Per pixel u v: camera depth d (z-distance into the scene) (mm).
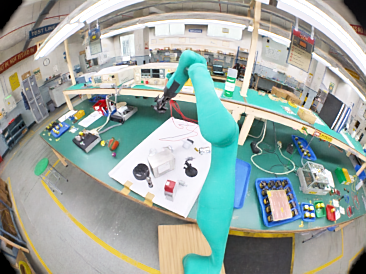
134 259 803
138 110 1356
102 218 1073
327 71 2723
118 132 1047
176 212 556
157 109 701
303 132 1197
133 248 891
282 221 484
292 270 510
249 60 723
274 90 2962
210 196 261
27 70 1551
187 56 391
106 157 823
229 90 782
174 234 542
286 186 658
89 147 849
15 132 1680
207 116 288
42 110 2623
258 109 739
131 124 1144
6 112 1125
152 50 5049
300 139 1064
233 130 271
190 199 597
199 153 835
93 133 927
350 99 1916
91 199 1219
